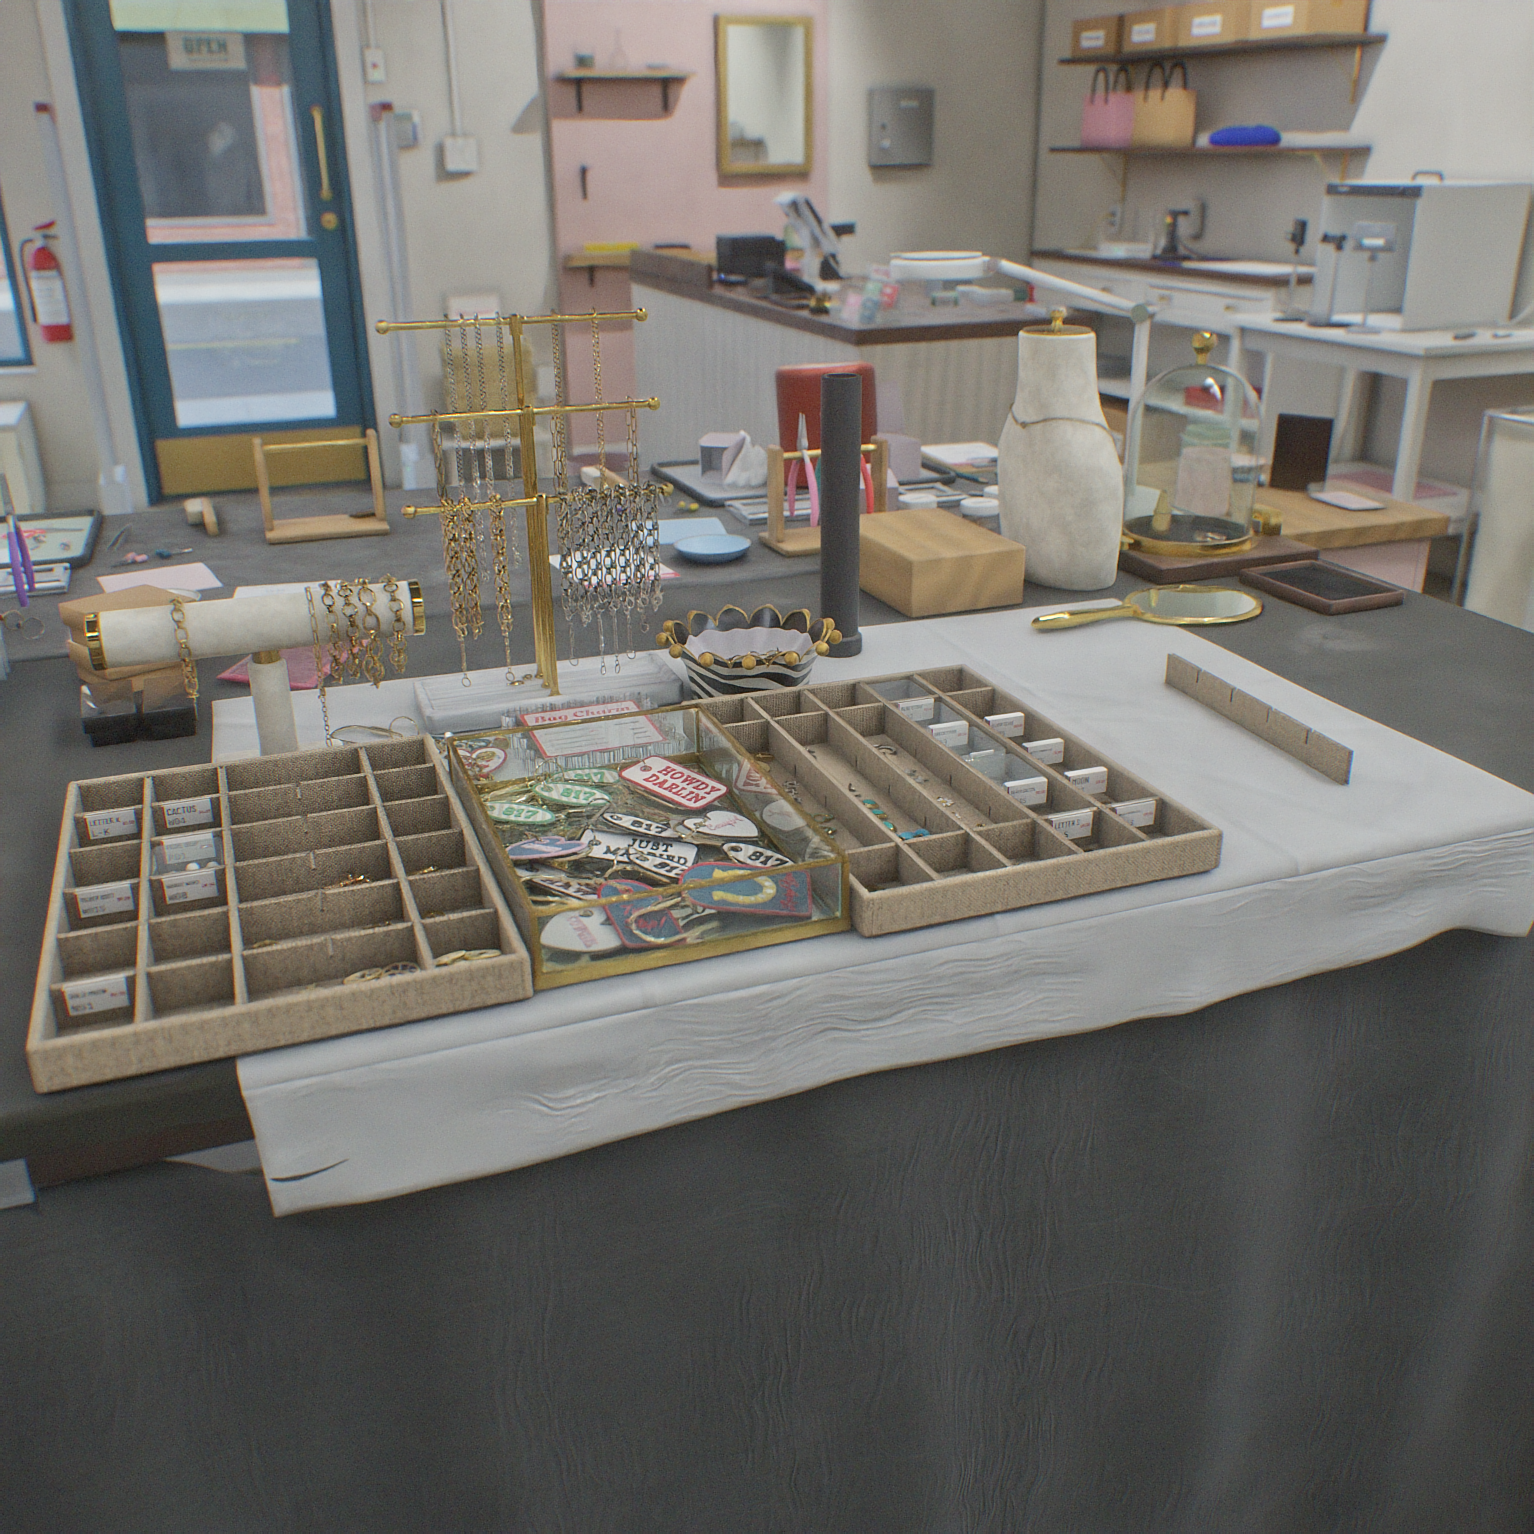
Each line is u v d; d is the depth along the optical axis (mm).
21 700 1258
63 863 899
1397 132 4783
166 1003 790
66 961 822
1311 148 4811
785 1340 962
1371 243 4207
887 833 931
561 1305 890
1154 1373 1099
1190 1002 957
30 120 5395
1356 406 5036
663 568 1622
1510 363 4194
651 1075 834
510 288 6189
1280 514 1644
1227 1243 1069
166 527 1826
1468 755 1111
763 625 1279
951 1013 893
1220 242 5675
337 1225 830
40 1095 730
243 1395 853
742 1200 919
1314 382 5135
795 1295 950
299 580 1595
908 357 3591
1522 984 1096
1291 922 967
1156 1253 1055
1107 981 925
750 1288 937
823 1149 915
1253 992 996
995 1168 983
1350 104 4955
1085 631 1401
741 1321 946
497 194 6041
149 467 5950
